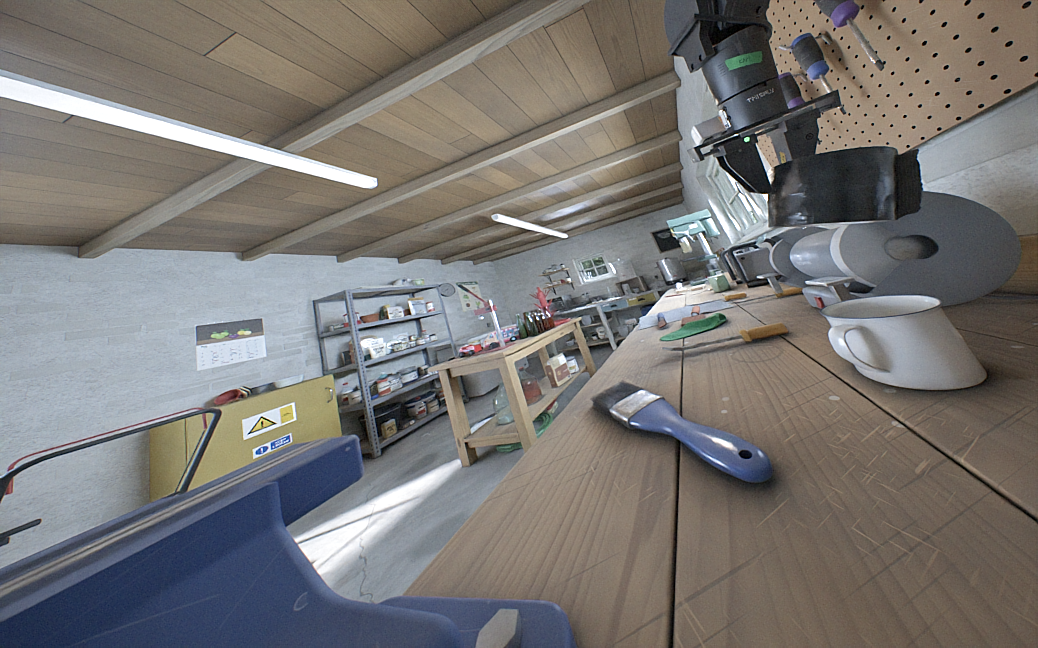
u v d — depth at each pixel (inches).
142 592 3.01
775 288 23.98
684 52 9.70
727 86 9.49
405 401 106.64
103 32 28.24
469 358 64.81
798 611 3.98
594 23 40.27
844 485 5.75
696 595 4.48
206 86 35.70
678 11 8.76
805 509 5.45
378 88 40.32
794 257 20.35
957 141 13.87
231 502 3.73
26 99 28.22
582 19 39.24
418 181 68.04
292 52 34.29
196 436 56.73
